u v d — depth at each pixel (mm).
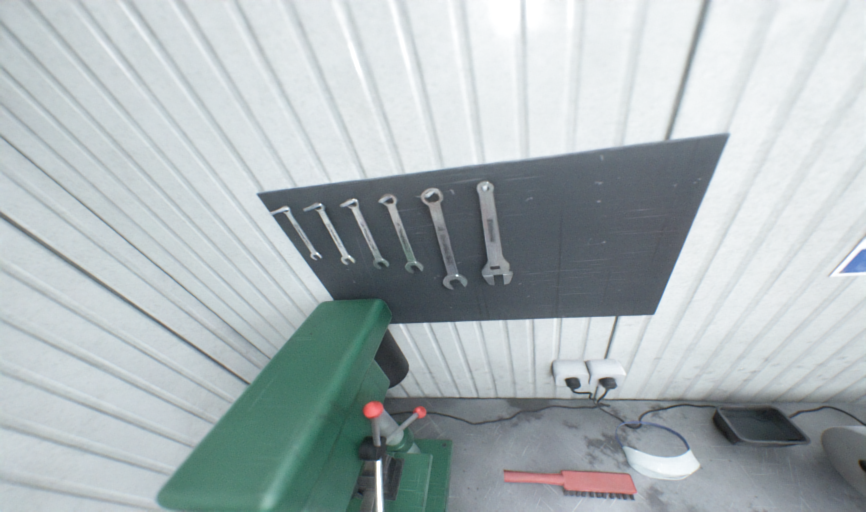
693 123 368
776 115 355
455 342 760
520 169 416
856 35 300
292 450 315
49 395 476
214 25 338
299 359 443
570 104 364
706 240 485
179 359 667
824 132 363
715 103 351
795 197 423
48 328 483
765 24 300
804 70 323
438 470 759
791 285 537
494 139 401
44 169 494
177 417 649
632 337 684
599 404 801
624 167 402
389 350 602
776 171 400
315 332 499
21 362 453
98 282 550
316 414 353
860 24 295
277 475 293
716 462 712
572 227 476
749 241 479
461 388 946
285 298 689
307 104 389
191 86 386
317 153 435
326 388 386
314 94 380
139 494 570
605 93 353
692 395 853
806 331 620
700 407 835
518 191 440
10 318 448
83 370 517
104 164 478
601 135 386
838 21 294
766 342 657
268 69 365
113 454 541
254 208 515
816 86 332
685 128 372
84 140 451
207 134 429
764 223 455
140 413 587
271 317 750
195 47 355
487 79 353
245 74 371
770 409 751
